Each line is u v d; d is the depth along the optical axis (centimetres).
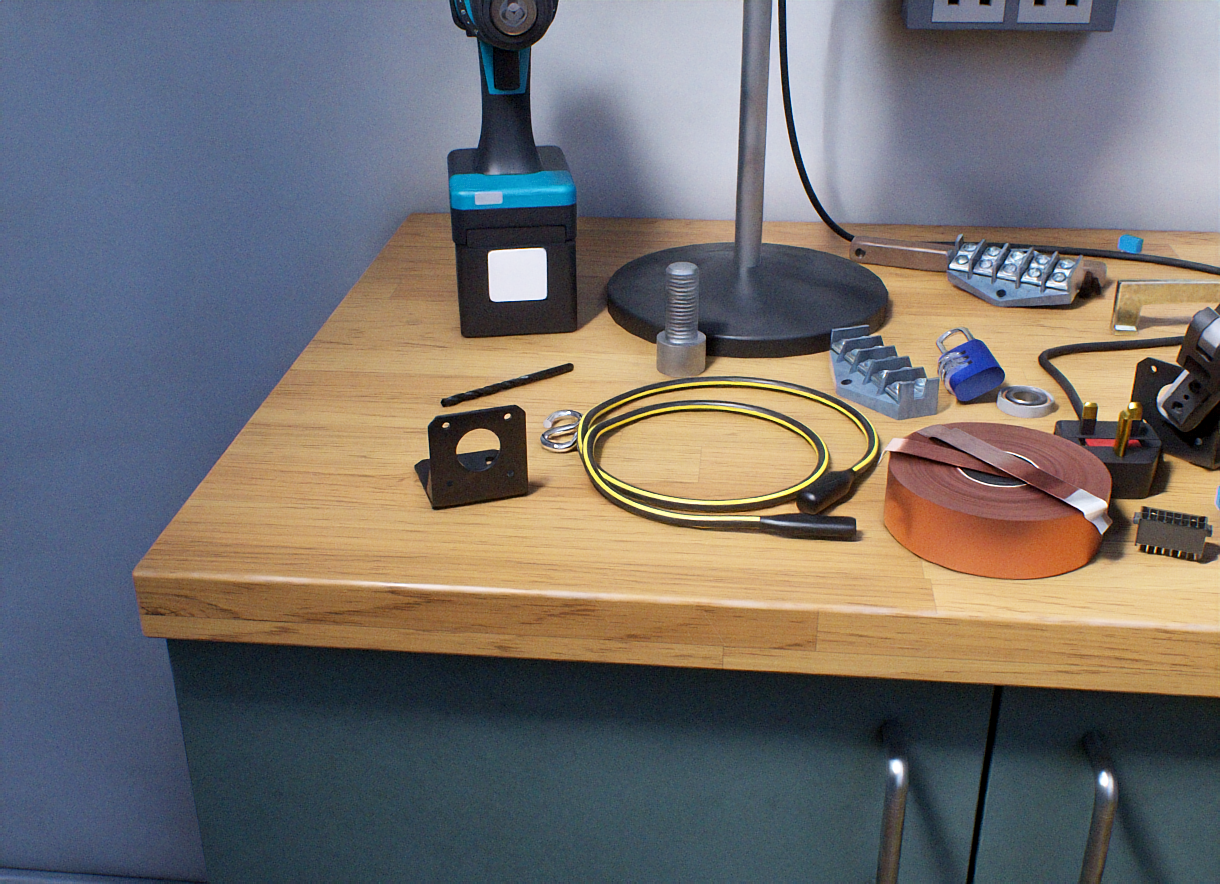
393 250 106.5
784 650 62.8
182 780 146.3
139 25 111.3
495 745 69.6
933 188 110.2
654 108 109.8
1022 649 61.4
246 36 110.7
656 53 107.9
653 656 63.7
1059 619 60.7
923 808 68.4
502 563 65.2
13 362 126.2
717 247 100.5
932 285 98.4
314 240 117.8
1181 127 106.0
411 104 111.7
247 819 73.6
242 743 71.3
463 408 80.6
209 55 111.7
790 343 86.7
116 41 112.1
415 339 90.2
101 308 122.8
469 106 111.3
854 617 61.7
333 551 66.3
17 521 133.9
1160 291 88.7
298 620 65.0
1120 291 88.8
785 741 67.5
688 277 82.1
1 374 126.9
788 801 69.1
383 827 72.8
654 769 69.1
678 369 84.1
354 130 113.2
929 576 63.8
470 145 112.7
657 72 108.5
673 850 71.3
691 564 64.9
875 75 106.8
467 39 109.0
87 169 117.2
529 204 87.3
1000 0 99.2
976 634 61.4
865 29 105.4
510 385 82.9
